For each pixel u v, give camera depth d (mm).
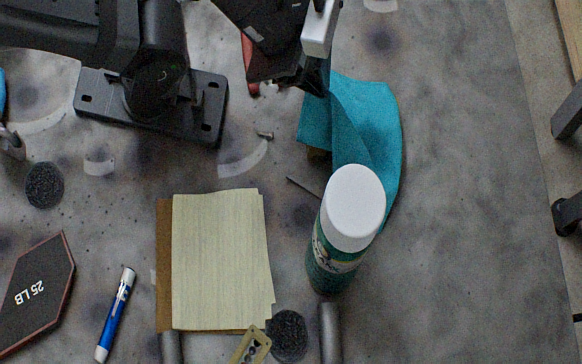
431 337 860
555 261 889
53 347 845
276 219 896
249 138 924
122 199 897
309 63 782
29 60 946
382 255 886
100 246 880
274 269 878
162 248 875
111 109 918
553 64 1989
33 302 844
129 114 913
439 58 963
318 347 854
